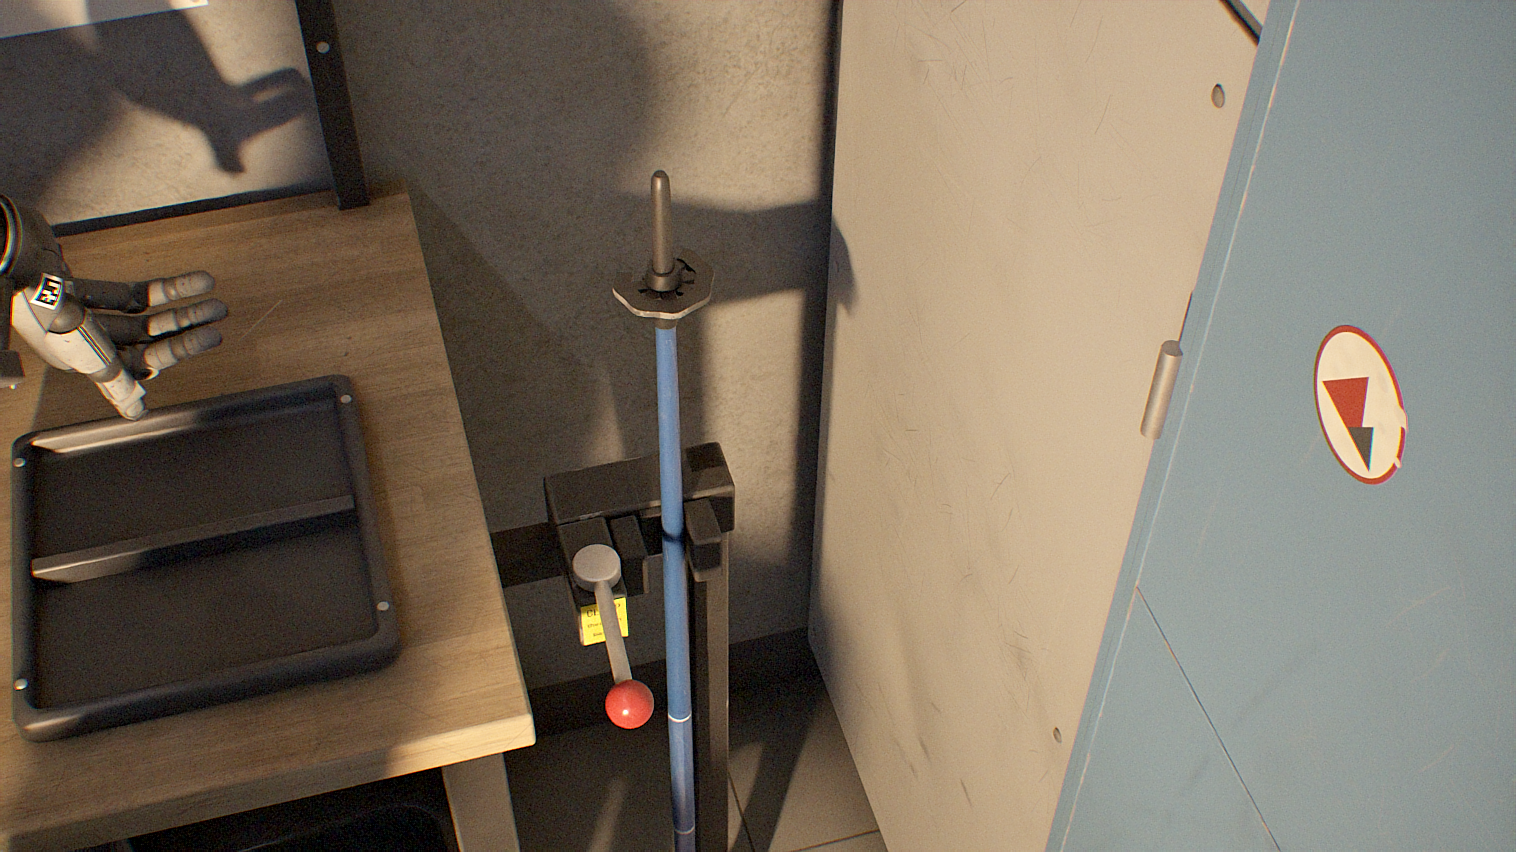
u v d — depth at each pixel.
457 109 1.362
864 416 1.541
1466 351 0.626
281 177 1.361
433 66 1.328
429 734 1.026
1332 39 0.669
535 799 1.963
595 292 1.542
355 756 1.016
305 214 1.340
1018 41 1.031
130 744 1.018
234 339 1.247
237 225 1.331
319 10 1.213
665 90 1.406
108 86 1.261
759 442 1.751
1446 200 0.619
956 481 1.319
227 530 1.097
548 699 1.967
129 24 1.231
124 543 1.089
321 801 1.957
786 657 2.040
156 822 1.007
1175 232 0.882
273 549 1.111
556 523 1.196
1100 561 1.069
